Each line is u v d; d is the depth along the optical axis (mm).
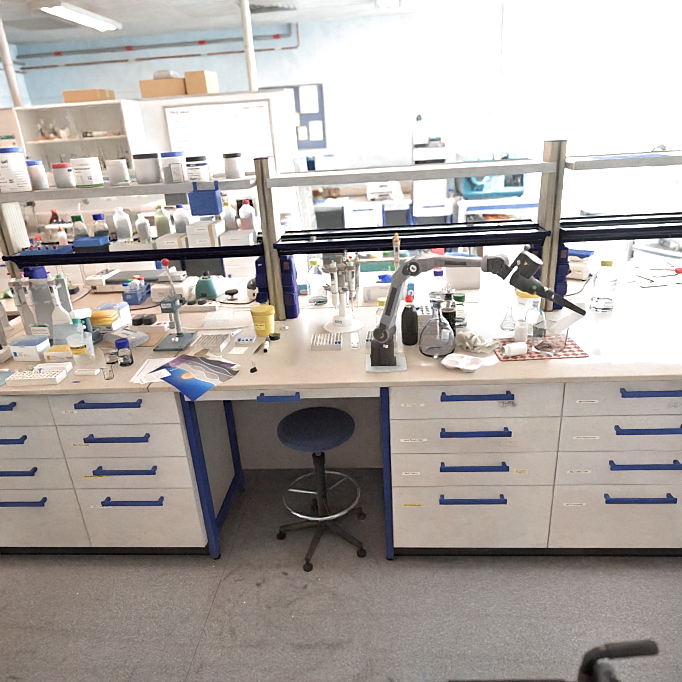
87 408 2019
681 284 2719
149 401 2036
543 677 1793
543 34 6350
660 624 1951
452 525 2163
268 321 2351
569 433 1969
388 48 6341
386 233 2438
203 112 4631
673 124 6625
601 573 2182
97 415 2076
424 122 6619
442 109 6550
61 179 2495
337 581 2225
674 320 2268
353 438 2656
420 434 2013
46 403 2070
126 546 2321
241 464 2759
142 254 2395
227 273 4480
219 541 2389
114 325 2577
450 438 2011
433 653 1898
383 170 2366
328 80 6512
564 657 1855
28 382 2039
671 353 1967
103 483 2199
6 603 2221
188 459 2139
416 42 6298
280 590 2199
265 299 2484
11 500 2266
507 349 1993
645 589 2097
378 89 6513
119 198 4973
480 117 6556
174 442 2100
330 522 2419
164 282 2955
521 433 1983
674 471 2001
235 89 6619
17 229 2552
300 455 2714
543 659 1852
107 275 3242
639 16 6056
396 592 2155
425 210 6318
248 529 2549
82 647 2005
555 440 1984
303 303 2801
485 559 2288
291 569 2301
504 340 2166
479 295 2749
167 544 2301
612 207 5833
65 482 2210
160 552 2420
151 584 2269
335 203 6432
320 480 2339
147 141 4764
